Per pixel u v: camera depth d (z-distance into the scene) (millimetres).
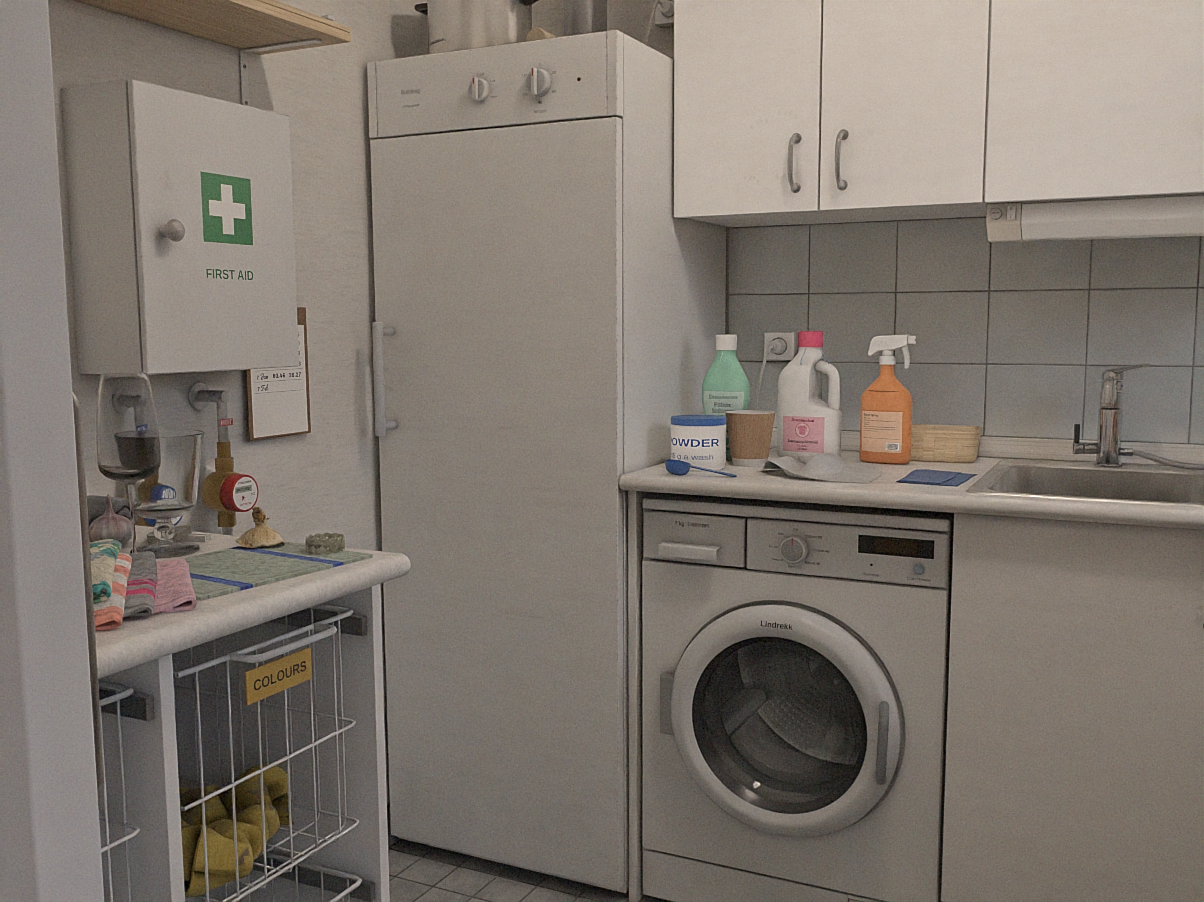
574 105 2145
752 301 2663
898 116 2133
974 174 2085
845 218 2446
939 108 2099
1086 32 1976
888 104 2139
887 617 2033
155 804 1180
